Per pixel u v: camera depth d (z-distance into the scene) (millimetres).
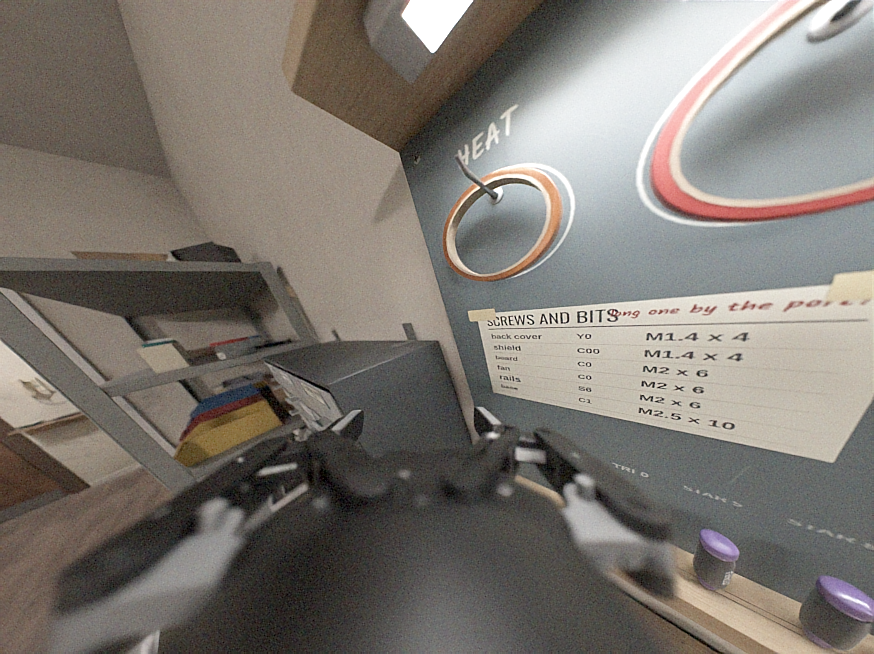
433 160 169
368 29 96
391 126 157
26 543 1371
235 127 377
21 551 1315
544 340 179
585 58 102
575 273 144
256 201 468
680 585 166
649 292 125
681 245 109
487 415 128
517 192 143
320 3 91
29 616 953
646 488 182
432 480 64
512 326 192
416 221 226
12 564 1235
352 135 227
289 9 206
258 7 228
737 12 77
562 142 119
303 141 280
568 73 107
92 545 1267
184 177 783
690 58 86
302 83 119
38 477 1702
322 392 194
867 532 114
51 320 735
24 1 429
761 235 94
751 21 76
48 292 417
